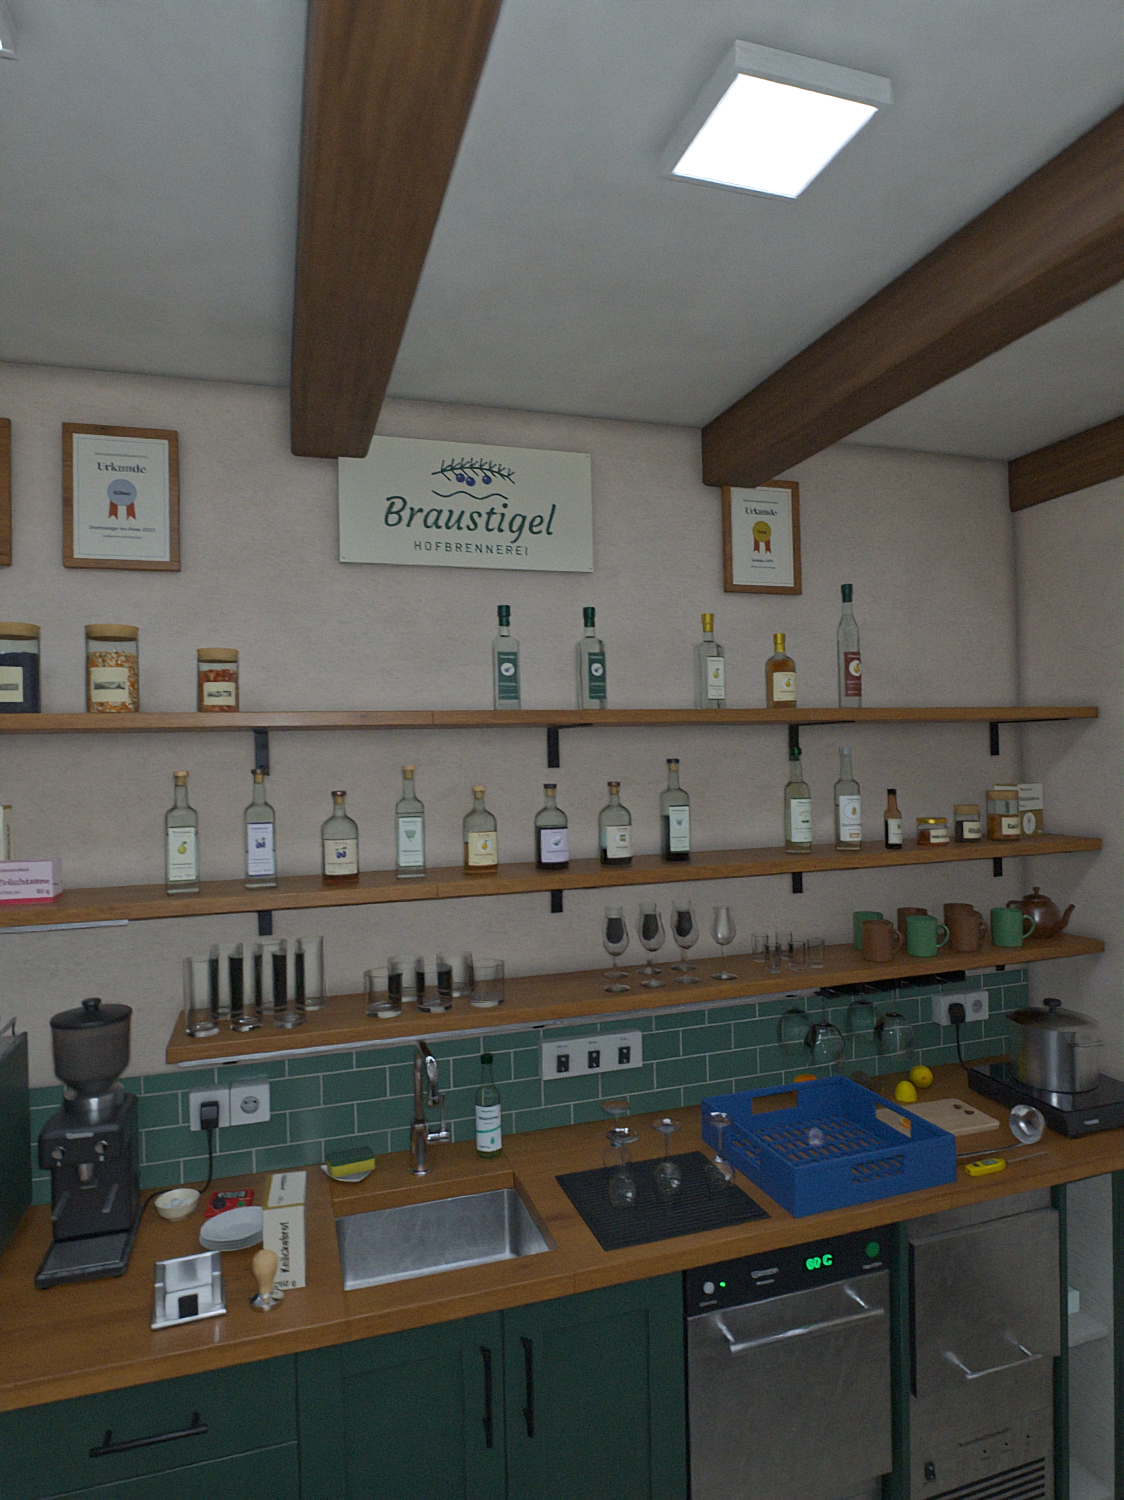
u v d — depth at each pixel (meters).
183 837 1.771
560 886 1.953
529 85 1.140
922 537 2.609
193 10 1.006
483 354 1.916
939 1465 1.877
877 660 2.552
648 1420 1.666
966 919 2.344
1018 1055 2.266
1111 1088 2.202
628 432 2.327
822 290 1.675
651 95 1.162
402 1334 1.521
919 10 1.030
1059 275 1.342
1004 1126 2.154
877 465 2.565
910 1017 2.554
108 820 1.931
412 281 1.318
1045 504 2.599
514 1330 1.582
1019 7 1.026
